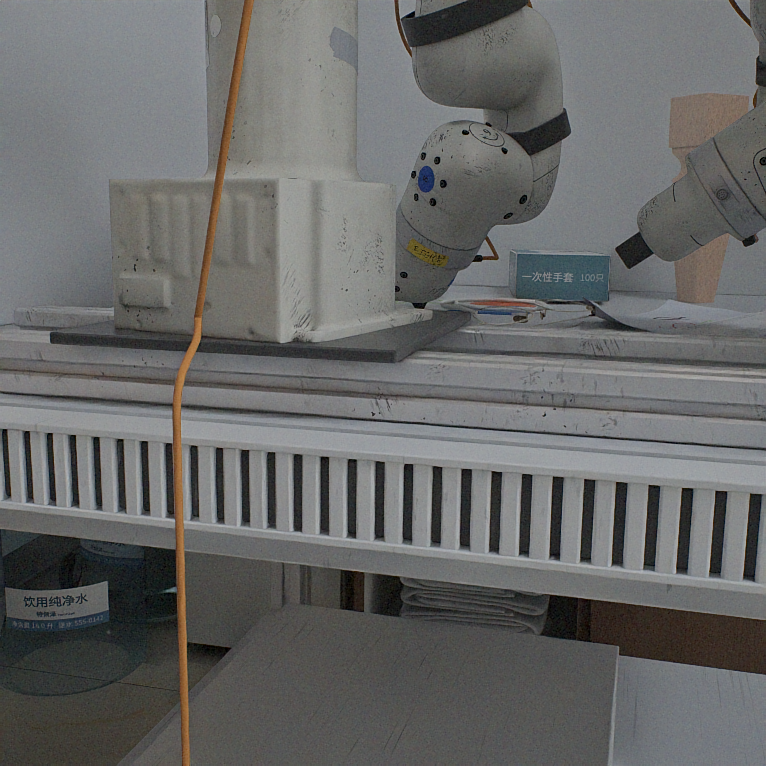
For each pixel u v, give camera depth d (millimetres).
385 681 905
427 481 396
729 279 1177
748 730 1061
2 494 458
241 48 347
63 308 639
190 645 1768
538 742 804
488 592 1516
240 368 457
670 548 373
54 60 828
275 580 1362
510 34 716
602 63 1175
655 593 418
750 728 1066
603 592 425
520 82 738
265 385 461
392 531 404
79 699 1569
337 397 446
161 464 431
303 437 424
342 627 1021
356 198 464
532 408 422
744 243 702
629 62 1167
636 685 1160
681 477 367
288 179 430
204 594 1680
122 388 477
